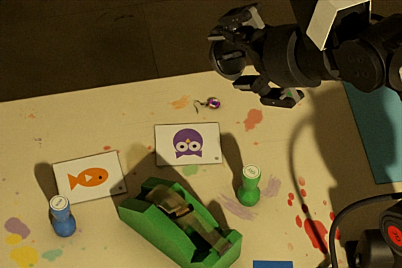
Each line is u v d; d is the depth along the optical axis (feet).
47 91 6.200
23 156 3.390
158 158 3.390
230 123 3.524
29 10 6.780
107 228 3.175
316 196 3.289
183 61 6.423
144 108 3.569
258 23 2.963
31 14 6.748
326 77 2.732
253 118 3.541
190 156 3.400
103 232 3.163
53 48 6.495
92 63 6.394
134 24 6.683
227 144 3.451
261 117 3.546
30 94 6.178
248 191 3.191
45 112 3.545
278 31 2.877
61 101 3.587
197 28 6.664
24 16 6.732
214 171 3.360
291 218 3.220
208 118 3.539
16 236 3.138
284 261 3.089
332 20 2.514
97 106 3.572
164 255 3.103
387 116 3.560
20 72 6.323
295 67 2.810
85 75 6.311
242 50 3.066
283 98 3.110
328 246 3.139
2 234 3.144
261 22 2.971
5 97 6.155
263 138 3.475
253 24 2.976
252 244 3.141
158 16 6.748
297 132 3.499
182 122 3.523
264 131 3.499
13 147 3.419
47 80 6.273
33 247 3.111
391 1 6.940
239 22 2.991
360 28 2.620
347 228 3.193
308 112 3.572
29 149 3.414
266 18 6.757
